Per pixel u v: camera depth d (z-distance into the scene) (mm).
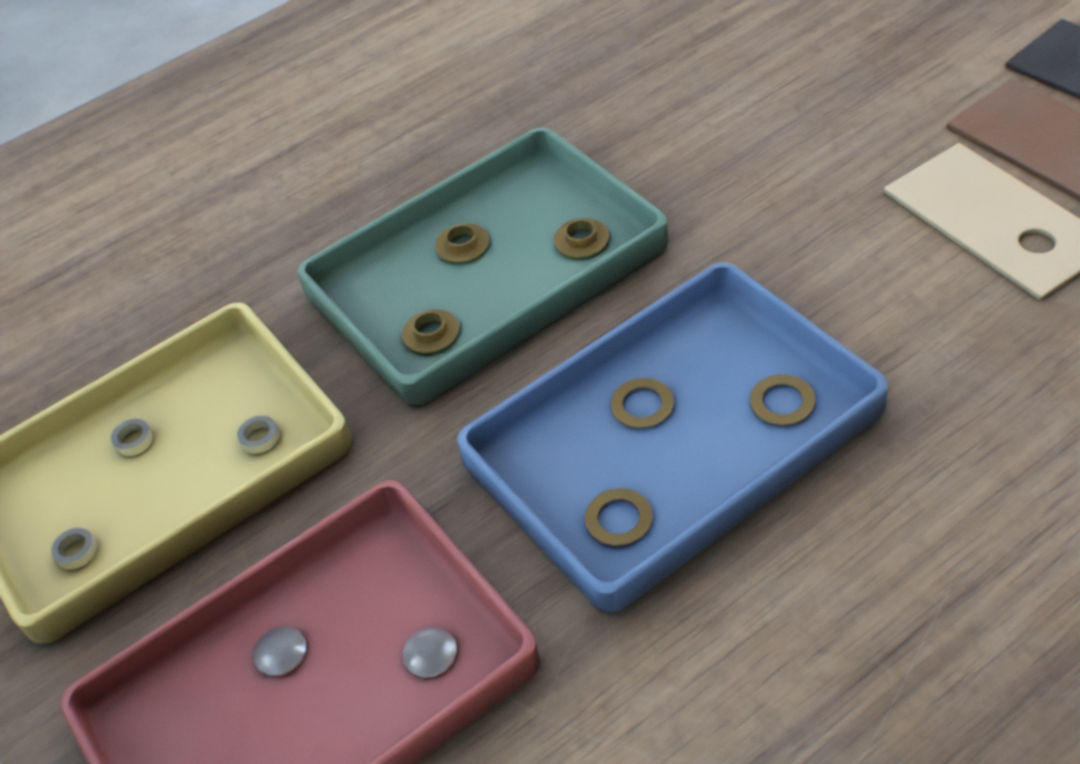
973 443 367
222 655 350
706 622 340
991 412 373
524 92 505
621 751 320
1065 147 439
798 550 351
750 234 435
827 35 503
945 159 444
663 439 379
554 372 387
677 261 432
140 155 512
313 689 340
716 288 413
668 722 323
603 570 352
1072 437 364
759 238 434
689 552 348
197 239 473
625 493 365
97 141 522
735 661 332
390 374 397
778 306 394
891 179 444
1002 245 413
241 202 483
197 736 335
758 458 370
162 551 367
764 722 320
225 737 334
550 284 428
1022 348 387
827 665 328
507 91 507
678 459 373
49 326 452
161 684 347
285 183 487
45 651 362
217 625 356
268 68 540
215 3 2106
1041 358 384
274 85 531
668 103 489
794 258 425
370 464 391
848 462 368
